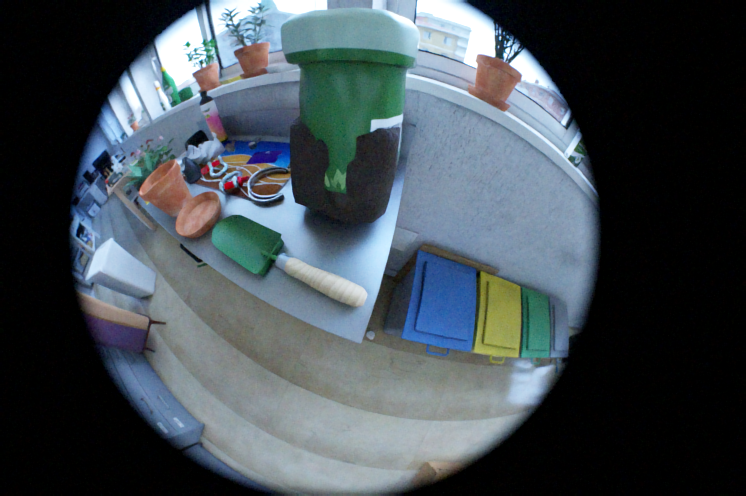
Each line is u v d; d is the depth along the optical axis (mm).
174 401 461
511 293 492
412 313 517
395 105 142
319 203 238
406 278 749
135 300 841
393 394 643
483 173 331
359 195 203
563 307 374
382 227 269
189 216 290
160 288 942
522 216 339
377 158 162
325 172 195
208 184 352
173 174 241
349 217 238
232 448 383
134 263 762
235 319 880
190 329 806
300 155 189
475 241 526
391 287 994
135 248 1155
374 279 223
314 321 194
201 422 447
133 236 1254
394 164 180
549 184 216
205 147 386
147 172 243
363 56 86
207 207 301
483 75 174
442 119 287
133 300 836
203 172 363
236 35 228
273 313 915
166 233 1259
